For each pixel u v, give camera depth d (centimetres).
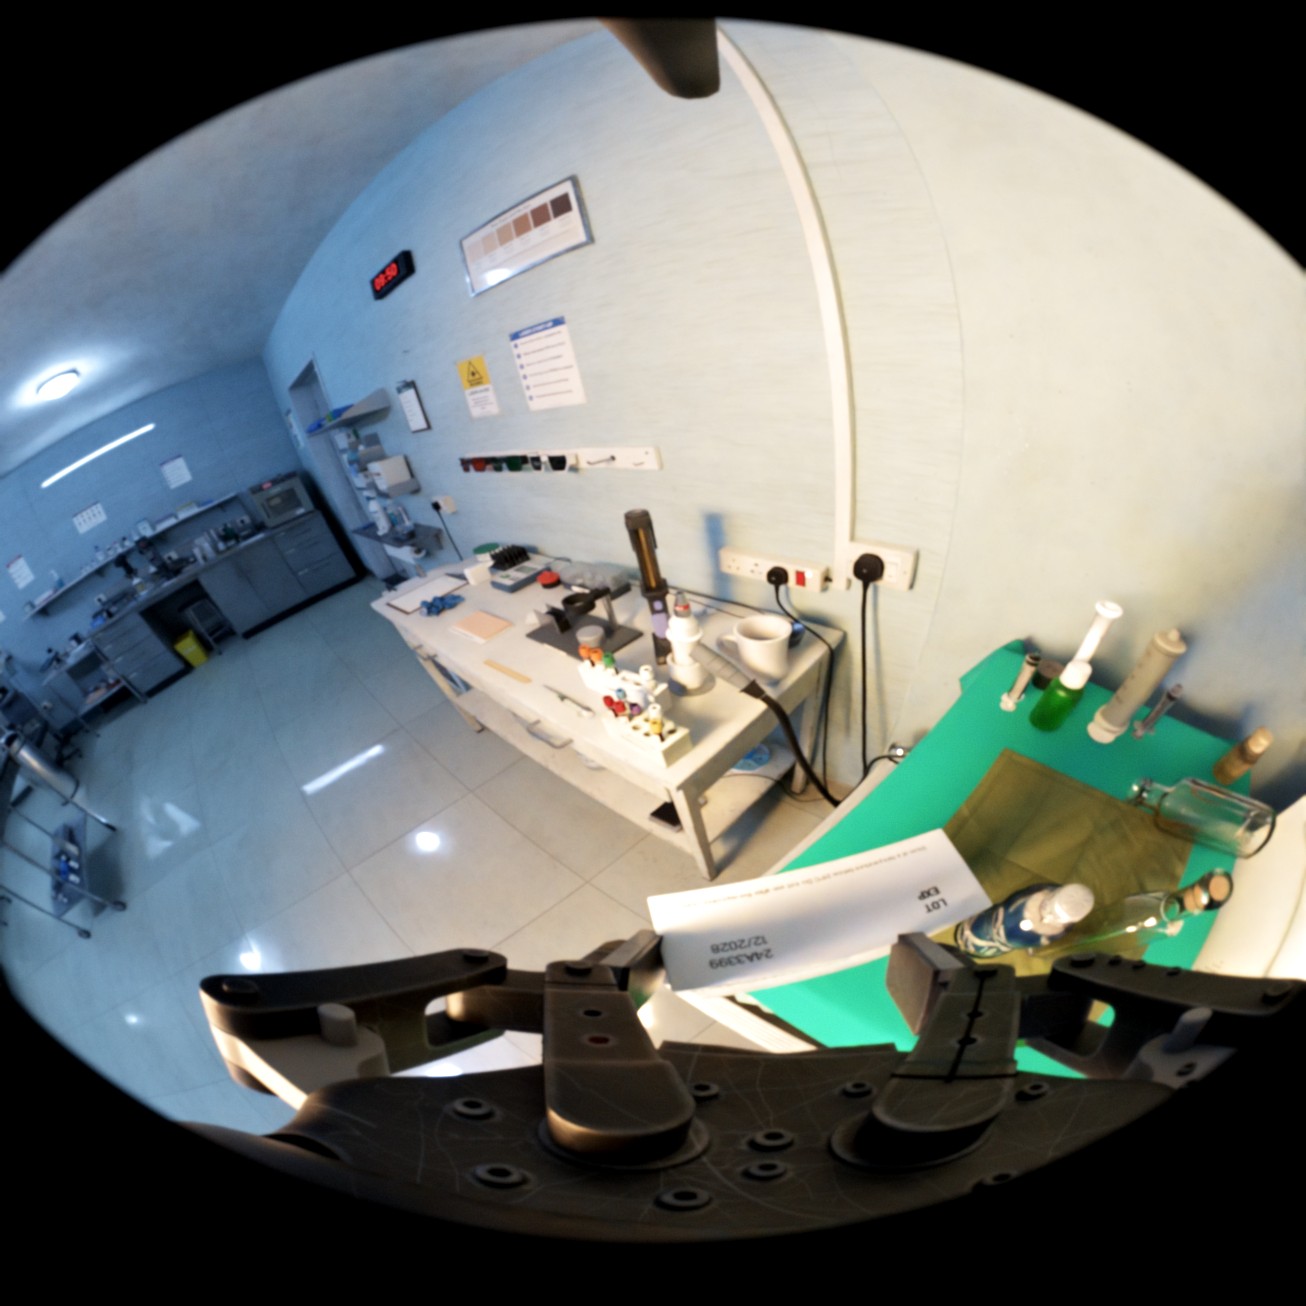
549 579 120.2
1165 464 26.2
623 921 104.2
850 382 55.5
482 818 141.8
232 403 242.2
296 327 159.5
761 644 71.8
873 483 66.2
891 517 68.3
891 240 33.8
